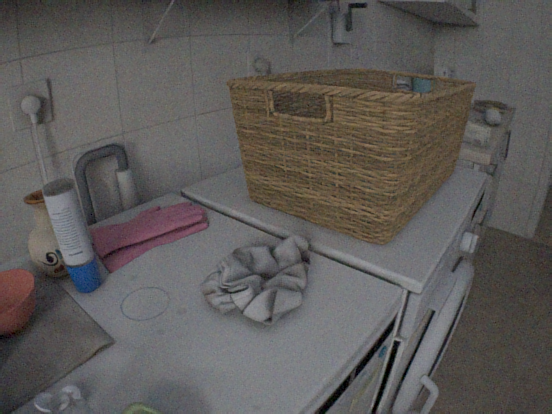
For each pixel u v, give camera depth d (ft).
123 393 0.990
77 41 1.825
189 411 0.949
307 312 1.379
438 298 1.749
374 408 2.010
